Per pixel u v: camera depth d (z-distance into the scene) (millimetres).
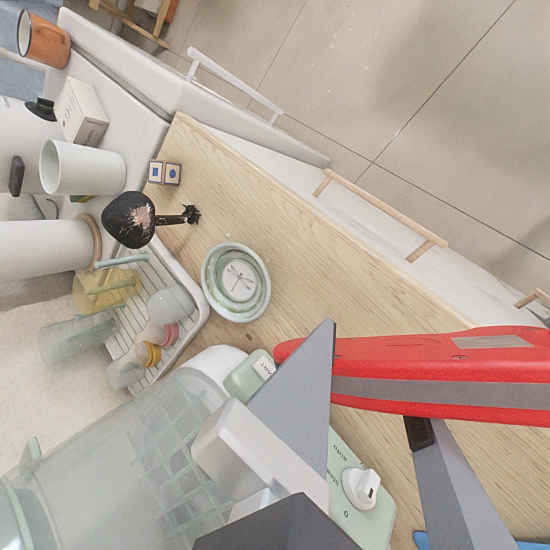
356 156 947
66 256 499
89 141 501
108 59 478
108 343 518
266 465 61
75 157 390
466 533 72
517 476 182
